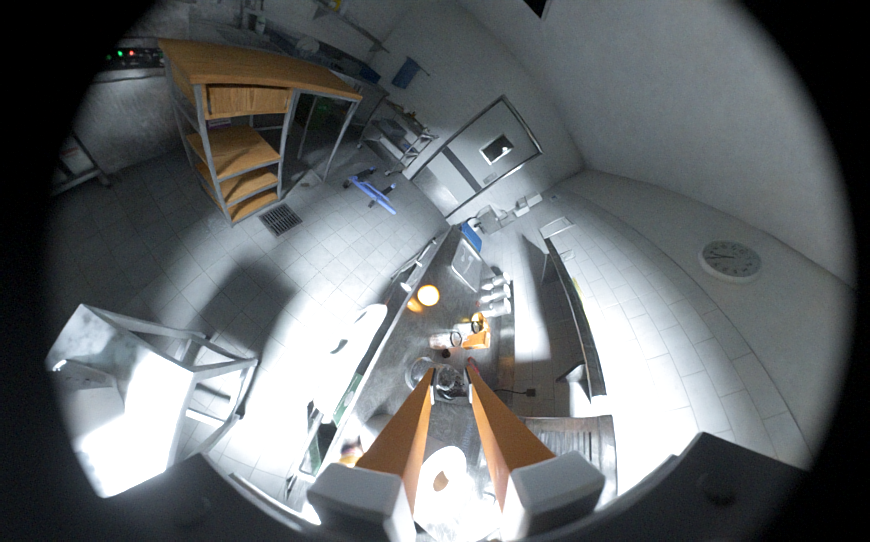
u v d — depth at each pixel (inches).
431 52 35.91
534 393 21.14
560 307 30.15
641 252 20.79
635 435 7.62
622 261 23.83
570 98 31.22
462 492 6.36
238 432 10.53
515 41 22.49
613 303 21.33
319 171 47.62
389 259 63.33
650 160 19.53
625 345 15.88
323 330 36.21
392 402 13.70
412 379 15.67
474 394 3.04
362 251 54.77
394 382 14.91
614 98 16.20
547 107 46.35
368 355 35.87
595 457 6.85
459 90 51.02
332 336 37.53
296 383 25.59
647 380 10.58
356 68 32.30
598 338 20.16
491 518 5.37
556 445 10.17
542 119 51.85
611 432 6.91
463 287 31.93
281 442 16.16
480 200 96.66
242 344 19.11
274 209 32.05
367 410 11.58
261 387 19.00
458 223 113.11
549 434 11.58
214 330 14.68
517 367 28.04
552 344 26.17
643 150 19.82
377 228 63.73
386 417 11.60
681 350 8.55
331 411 10.77
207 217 15.45
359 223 57.33
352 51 27.73
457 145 76.29
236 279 21.35
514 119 57.59
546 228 52.82
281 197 34.29
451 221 113.38
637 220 24.53
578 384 17.96
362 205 61.07
